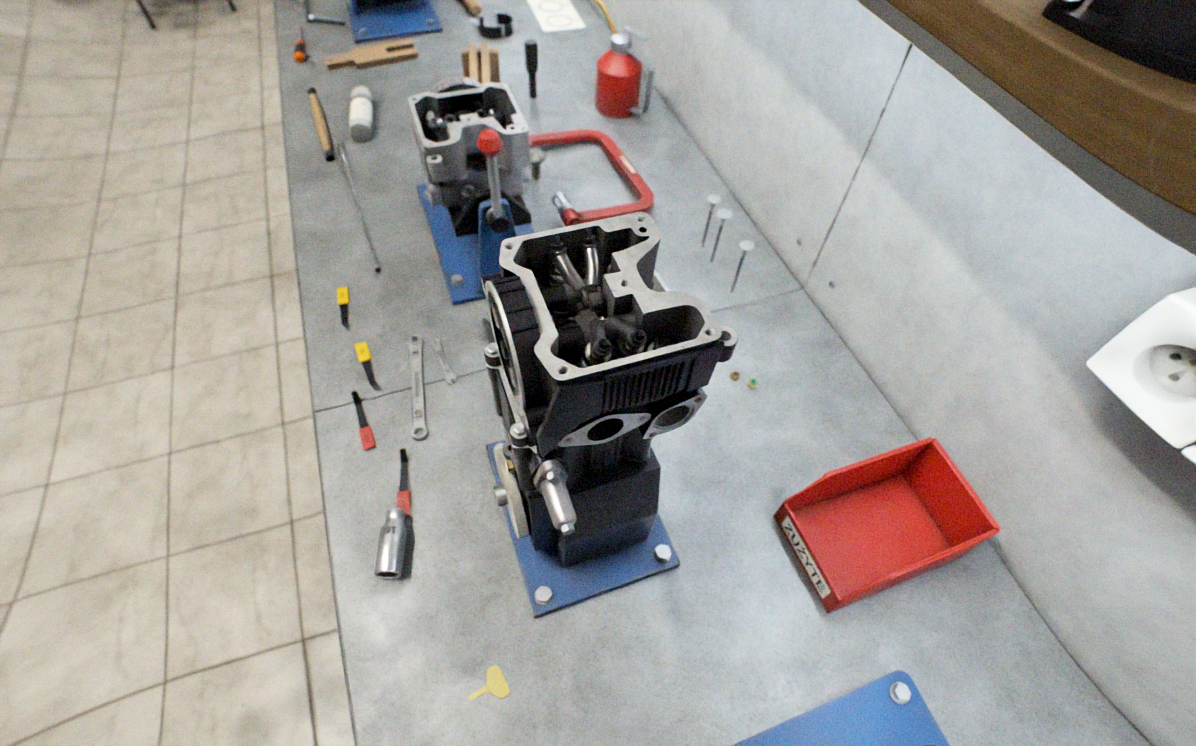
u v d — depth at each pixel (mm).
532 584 579
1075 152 321
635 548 604
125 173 2300
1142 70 286
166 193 2241
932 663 559
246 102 2605
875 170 656
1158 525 465
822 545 619
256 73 2745
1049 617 576
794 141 774
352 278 809
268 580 1447
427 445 669
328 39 1175
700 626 572
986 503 622
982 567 615
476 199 704
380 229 867
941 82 547
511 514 548
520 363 351
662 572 599
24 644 1347
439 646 551
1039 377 529
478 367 734
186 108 2567
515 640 557
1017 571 602
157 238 2100
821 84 701
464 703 525
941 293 613
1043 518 558
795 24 714
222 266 2034
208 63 2787
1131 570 492
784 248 853
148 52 2819
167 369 1786
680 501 644
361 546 601
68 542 1472
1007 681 551
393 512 601
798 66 730
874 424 712
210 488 1575
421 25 1203
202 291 1966
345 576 584
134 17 2993
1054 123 311
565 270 393
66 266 2005
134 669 1317
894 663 558
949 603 593
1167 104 271
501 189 712
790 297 826
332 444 665
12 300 1909
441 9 1263
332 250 838
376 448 665
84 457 1605
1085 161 317
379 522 616
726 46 863
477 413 696
